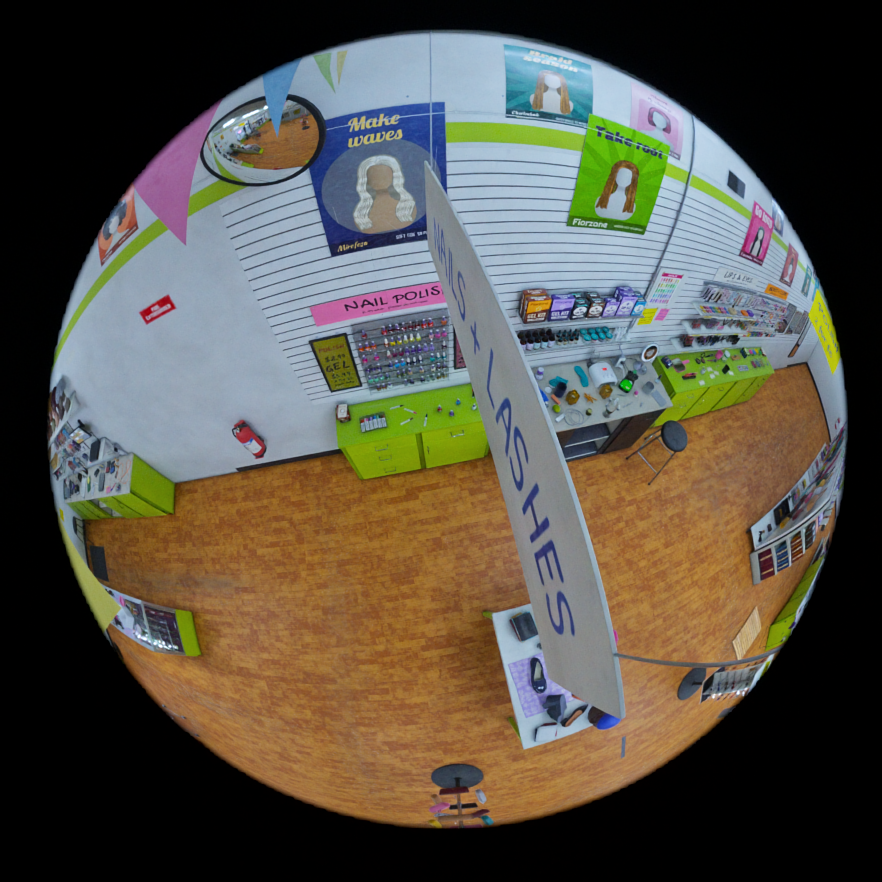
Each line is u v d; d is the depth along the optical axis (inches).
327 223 55.62
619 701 7.12
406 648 104.98
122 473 94.22
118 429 84.02
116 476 93.13
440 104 37.30
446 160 48.86
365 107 35.29
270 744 75.32
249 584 112.61
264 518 125.42
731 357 124.07
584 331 98.76
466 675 100.21
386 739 85.89
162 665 82.38
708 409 142.70
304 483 132.60
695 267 79.11
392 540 123.18
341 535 123.60
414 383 108.76
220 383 85.75
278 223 52.18
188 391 83.74
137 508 107.20
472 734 87.81
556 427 103.84
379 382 104.44
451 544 122.65
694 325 99.51
